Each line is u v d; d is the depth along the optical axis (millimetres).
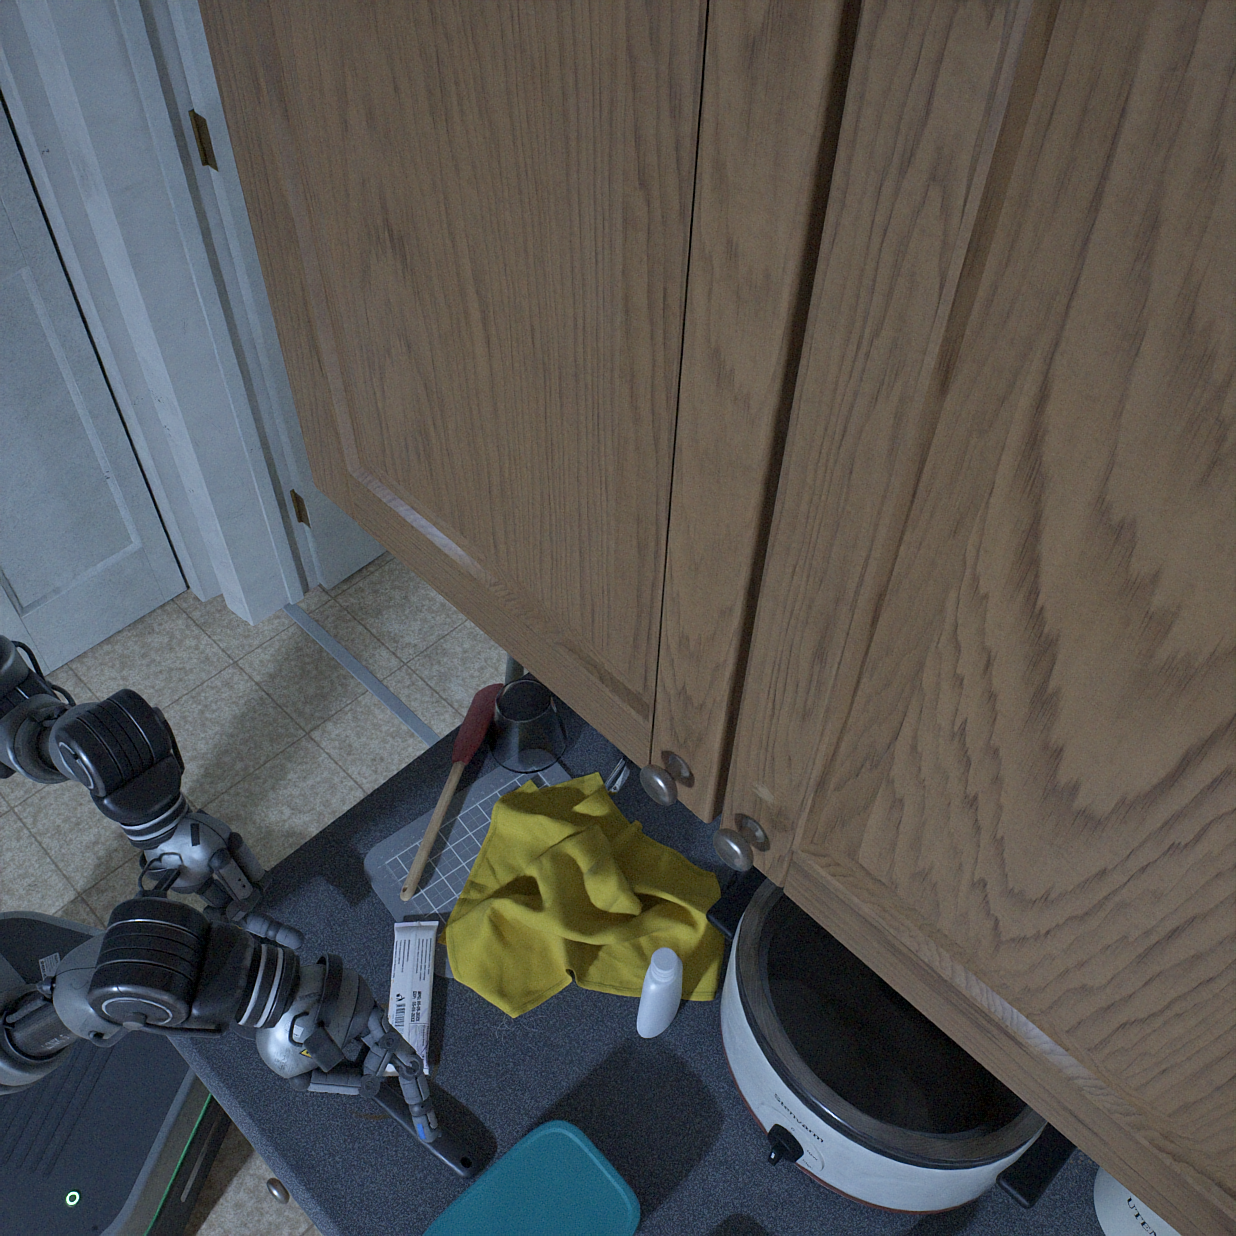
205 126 1875
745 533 593
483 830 1323
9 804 2374
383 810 1340
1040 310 408
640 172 513
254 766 2437
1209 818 477
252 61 689
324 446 929
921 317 442
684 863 1305
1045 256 397
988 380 444
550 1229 1030
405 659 2607
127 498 2435
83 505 2381
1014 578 482
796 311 493
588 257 567
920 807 617
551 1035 1191
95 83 1745
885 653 579
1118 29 340
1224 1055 550
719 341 530
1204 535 408
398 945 1229
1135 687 468
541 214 575
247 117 729
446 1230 1028
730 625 650
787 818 722
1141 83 341
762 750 699
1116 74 346
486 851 1307
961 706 549
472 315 670
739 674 686
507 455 729
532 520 751
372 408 831
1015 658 507
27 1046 987
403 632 2652
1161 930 535
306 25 631
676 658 713
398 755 2458
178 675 2570
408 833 1320
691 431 580
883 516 516
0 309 2032
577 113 518
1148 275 372
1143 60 337
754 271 491
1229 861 482
